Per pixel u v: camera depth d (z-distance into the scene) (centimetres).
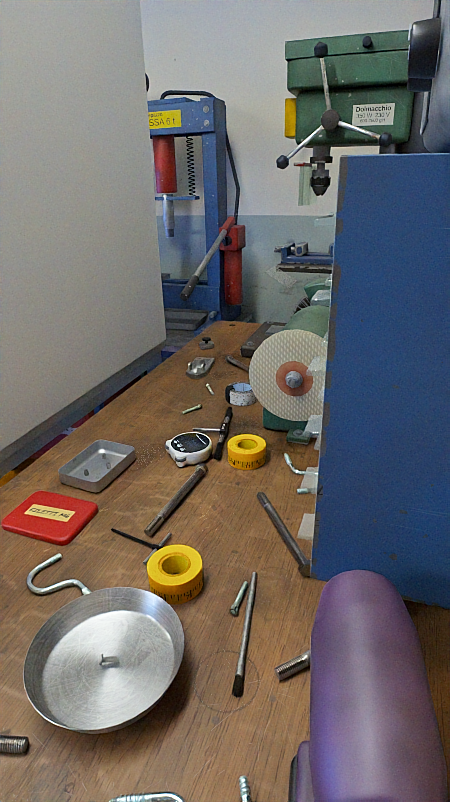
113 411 95.5
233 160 162.2
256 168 176.0
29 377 83.7
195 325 177.7
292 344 69.7
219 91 168.7
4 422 79.3
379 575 28.2
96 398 107.1
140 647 45.2
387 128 95.8
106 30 89.9
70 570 56.3
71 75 82.7
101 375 105.1
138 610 48.9
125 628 47.3
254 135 171.2
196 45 164.5
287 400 73.9
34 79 74.8
